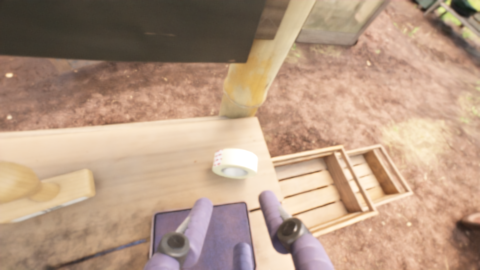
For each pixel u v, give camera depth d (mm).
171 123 281
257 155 264
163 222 187
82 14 104
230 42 143
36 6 98
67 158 203
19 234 169
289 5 149
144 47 129
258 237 214
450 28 3562
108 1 102
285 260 210
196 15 118
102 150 216
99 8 103
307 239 70
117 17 109
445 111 2196
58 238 173
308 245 68
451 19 3818
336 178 937
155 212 188
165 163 227
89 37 115
